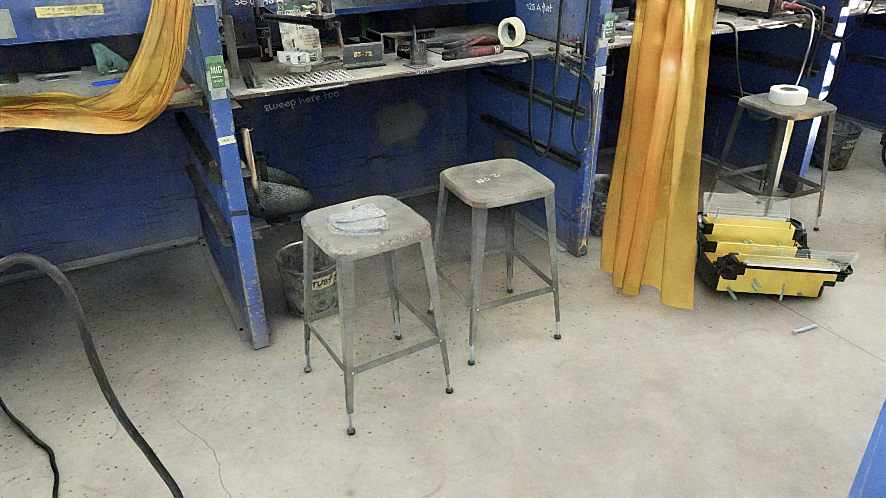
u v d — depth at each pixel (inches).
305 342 89.65
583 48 97.62
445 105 140.31
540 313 104.16
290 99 124.53
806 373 90.54
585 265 117.26
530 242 125.16
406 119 137.43
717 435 80.52
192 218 125.29
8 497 73.57
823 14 121.70
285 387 89.34
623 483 74.20
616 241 125.08
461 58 99.96
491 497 72.73
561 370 91.76
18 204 110.71
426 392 88.09
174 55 102.41
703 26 84.65
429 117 139.73
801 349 95.24
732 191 144.91
